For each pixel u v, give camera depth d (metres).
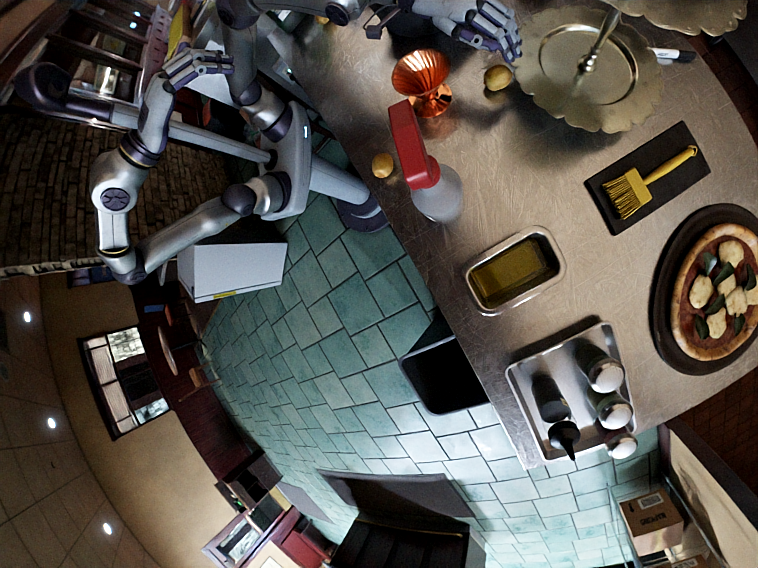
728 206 0.141
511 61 0.212
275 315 2.094
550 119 0.277
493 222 0.360
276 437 2.831
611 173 0.245
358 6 0.182
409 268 1.397
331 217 1.580
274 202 0.631
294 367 2.129
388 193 0.432
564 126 0.269
